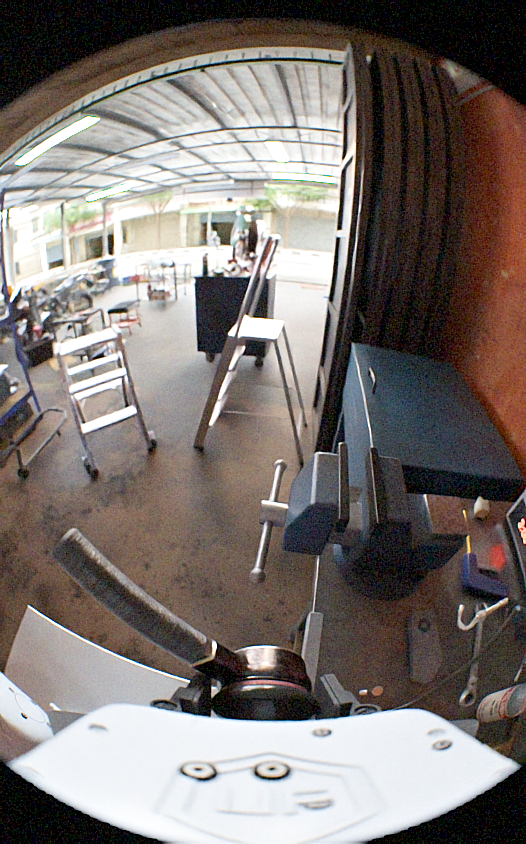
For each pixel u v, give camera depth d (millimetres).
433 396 871
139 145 2291
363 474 715
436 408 813
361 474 737
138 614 96
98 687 297
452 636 301
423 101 465
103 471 1714
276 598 1187
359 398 909
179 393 2454
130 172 3720
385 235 1025
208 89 1138
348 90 672
